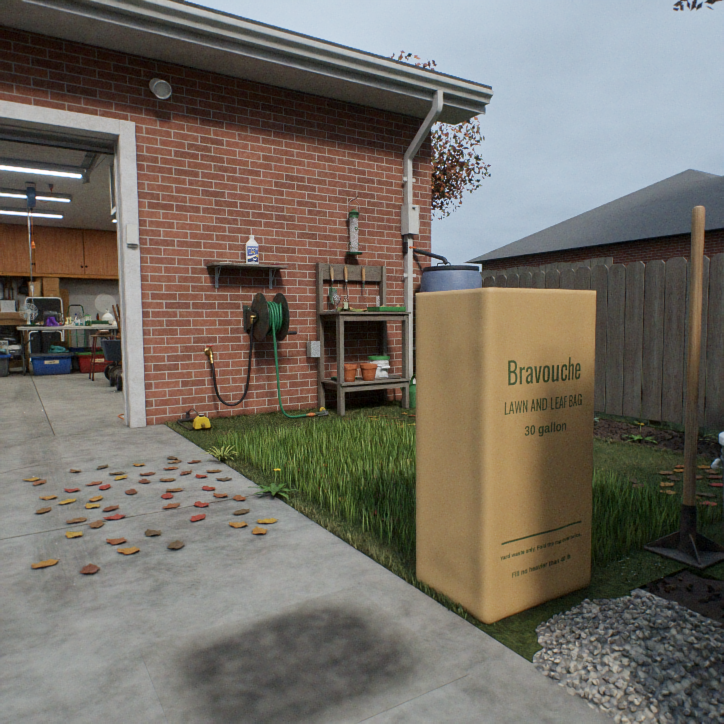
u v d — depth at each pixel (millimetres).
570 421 1588
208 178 4509
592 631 1318
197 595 1647
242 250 4686
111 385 7108
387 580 1732
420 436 1665
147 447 3614
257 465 3114
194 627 1474
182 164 4400
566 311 1544
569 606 1565
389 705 1168
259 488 2559
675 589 1672
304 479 2634
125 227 4187
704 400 3853
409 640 1405
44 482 2821
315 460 2939
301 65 4394
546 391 1528
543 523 1555
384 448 3407
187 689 1224
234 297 4673
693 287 1843
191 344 4513
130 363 4258
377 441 3478
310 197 4977
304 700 1185
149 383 4364
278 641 1404
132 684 1244
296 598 1624
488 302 1411
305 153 4929
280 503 2476
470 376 1481
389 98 5046
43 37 3877
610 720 1119
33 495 2622
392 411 4967
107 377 7659
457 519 1548
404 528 2000
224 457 3199
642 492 2363
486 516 1451
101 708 1167
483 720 1122
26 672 1290
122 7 3657
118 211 4283
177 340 4455
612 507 2294
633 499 2258
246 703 1177
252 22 4145
